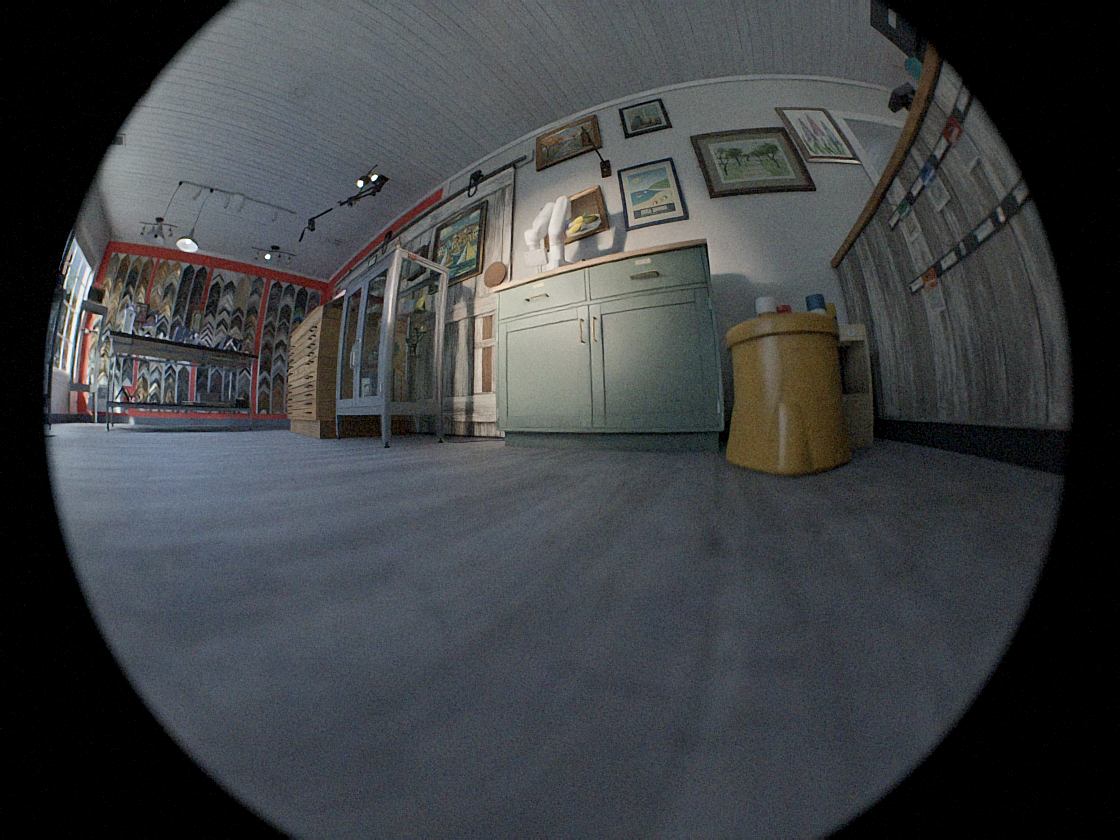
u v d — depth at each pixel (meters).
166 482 0.275
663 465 0.866
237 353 2.002
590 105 1.748
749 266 1.309
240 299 2.846
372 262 3.158
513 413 1.465
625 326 1.201
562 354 1.342
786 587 0.189
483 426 2.090
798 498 0.410
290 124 1.180
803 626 0.133
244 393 3.022
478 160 2.370
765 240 1.253
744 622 0.162
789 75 0.920
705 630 0.165
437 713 0.097
